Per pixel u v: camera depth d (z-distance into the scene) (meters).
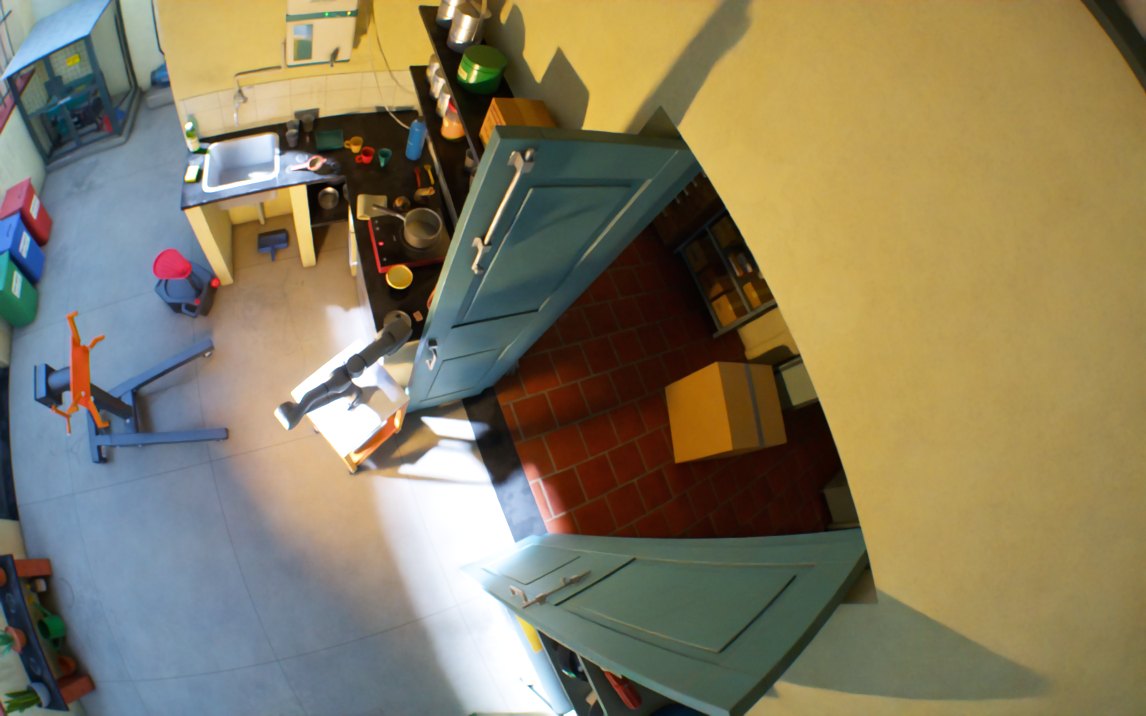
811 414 3.963
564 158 0.770
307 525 1.991
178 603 1.455
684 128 0.781
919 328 0.480
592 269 1.368
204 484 1.803
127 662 1.089
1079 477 0.239
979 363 0.398
